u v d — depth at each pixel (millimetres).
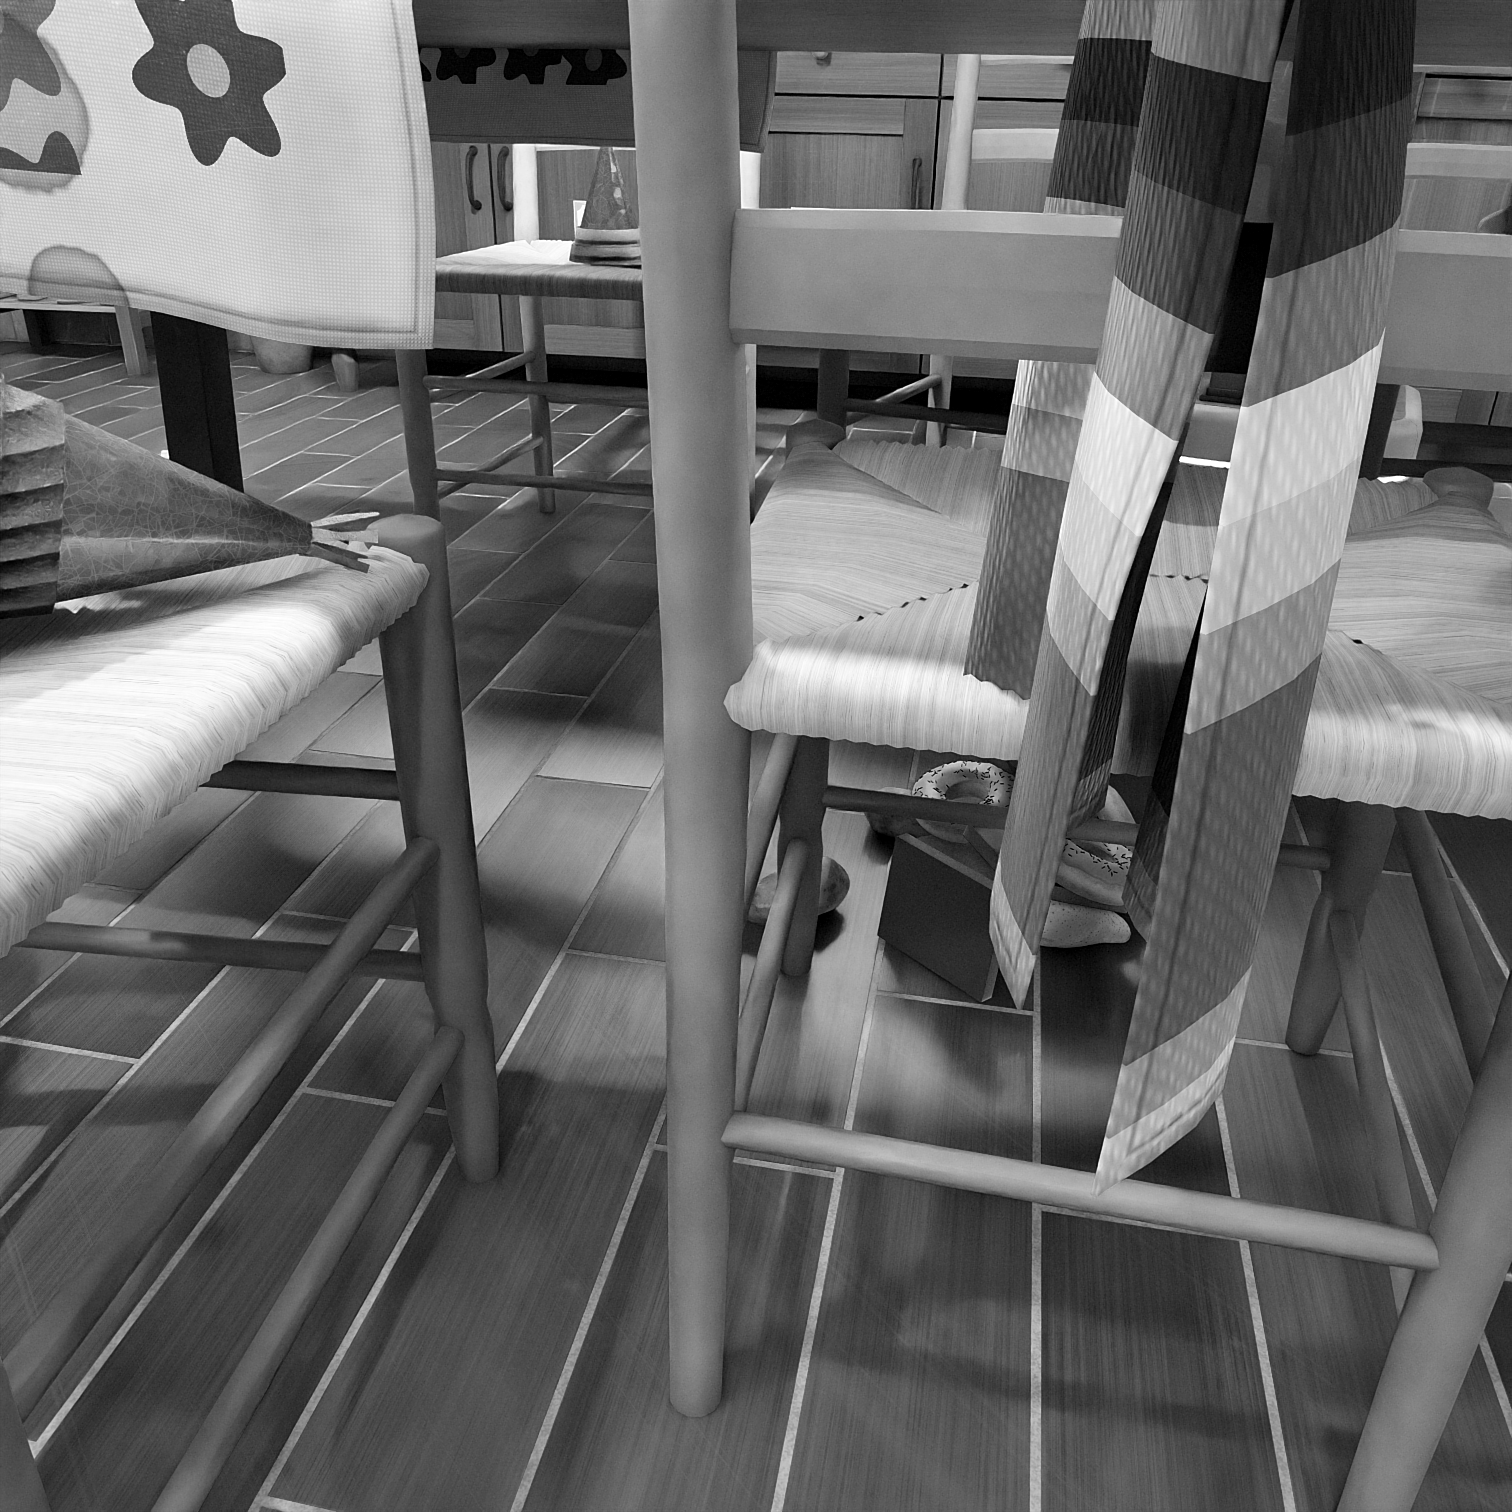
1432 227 2406
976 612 498
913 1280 785
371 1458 674
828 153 2579
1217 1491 666
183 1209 823
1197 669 261
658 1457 678
